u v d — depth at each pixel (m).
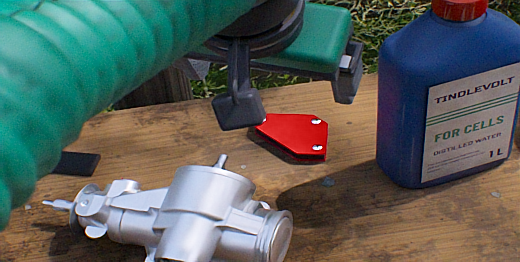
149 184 1.050
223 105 0.682
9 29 0.425
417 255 0.973
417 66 0.903
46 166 0.434
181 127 1.107
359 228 0.998
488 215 1.004
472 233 0.989
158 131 1.104
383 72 0.940
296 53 0.731
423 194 1.026
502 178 1.037
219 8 0.546
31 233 1.010
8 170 0.408
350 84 0.807
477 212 1.007
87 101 0.450
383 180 1.041
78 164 1.065
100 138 1.100
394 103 0.948
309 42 0.732
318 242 0.988
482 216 1.003
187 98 1.333
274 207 1.022
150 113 1.124
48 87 0.423
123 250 0.991
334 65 0.738
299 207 1.020
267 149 1.079
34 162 0.420
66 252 0.992
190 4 0.525
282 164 1.063
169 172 1.061
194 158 1.074
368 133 1.089
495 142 1.009
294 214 1.014
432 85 0.916
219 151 1.079
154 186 1.048
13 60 0.418
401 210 1.012
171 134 1.100
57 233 1.009
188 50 0.543
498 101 0.963
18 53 0.420
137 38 0.484
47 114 0.423
